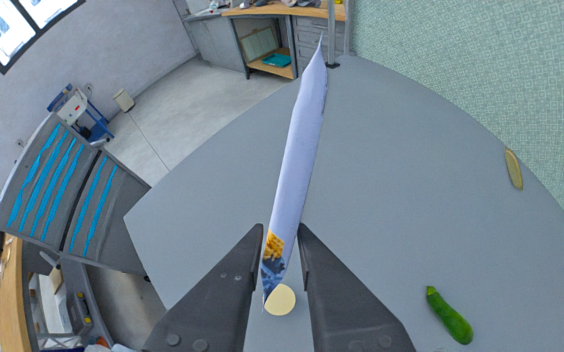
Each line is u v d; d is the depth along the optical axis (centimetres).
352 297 5.9
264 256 10.6
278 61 180.1
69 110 147.1
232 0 123.6
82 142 70.9
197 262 45.2
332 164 50.1
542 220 23.5
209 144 62.1
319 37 102.4
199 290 6.6
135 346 98.7
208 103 197.9
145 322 106.7
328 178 48.5
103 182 83.9
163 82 265.1
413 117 52.5
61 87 156.2
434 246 35.2
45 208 52.9
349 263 38.7
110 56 187.4
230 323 5.2
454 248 33.3
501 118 35.3
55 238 57.5
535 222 24.8
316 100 8.2
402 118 53.0
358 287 6.3
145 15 177.1
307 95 8.3
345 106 59.2
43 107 148.3
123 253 97.3
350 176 47.6
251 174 53.4
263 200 49.3
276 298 37.0
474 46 28.1
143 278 122.1
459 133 46.2
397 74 64.8
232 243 45.8
